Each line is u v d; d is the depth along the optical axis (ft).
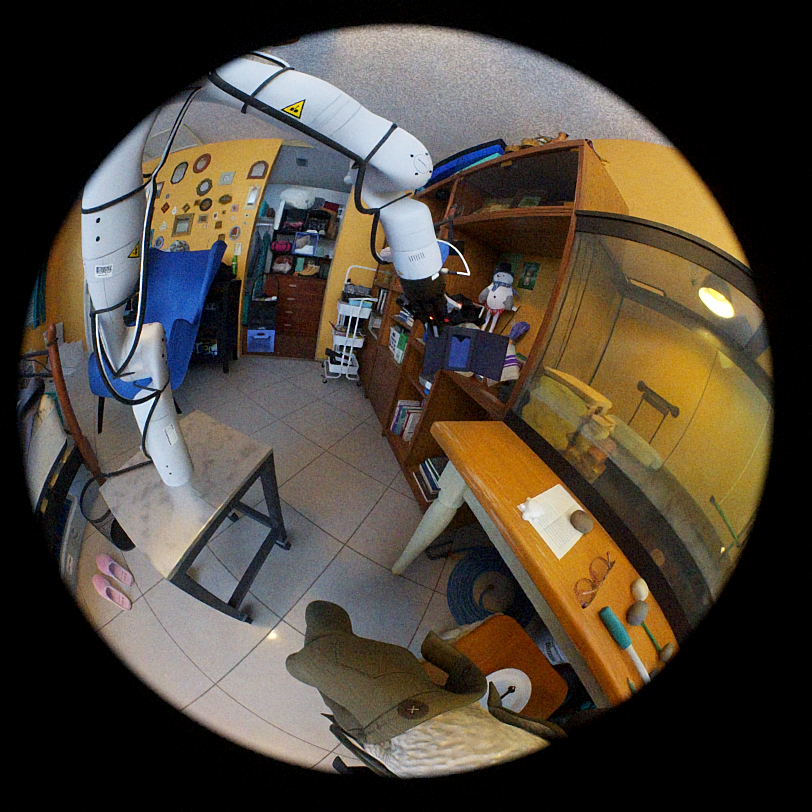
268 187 7.280
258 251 8.658
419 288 1.082
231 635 1.190
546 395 1.674
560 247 2.266
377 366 6.118
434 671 0.787
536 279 3.375
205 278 3.574
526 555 0.852
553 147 1.038
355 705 0.202
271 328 7.674
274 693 0.711
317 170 6.166
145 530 0.670
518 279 3.764
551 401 1.626
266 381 6.262
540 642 1.491
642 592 0.417
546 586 0.690
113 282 0.276
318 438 4.844
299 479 3.751
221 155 2.819
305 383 6.775
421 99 1.782
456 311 1.219
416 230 0.797
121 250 0.230
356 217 6.059
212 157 2.690
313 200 7.352
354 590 2.340
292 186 7.746
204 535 0.946
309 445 4.575
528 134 1.965
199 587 0.806
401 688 0.248
